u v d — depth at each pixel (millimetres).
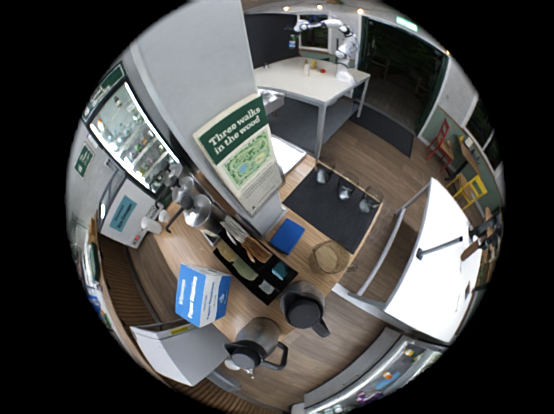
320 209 571
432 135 1656
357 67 1811
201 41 66
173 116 110
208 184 665
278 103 397
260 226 490
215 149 167
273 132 1738
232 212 595
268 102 367
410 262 593
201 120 144
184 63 75
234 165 208
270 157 265
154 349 257
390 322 903
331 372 703
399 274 1138
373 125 2085
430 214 680
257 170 257
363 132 2007
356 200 576
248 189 266
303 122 1794
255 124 193
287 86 1097
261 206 413
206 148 155
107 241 952
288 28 814
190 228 575
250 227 560
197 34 55
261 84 1168
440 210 678
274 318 412
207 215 412
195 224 402
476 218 1090
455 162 1458
